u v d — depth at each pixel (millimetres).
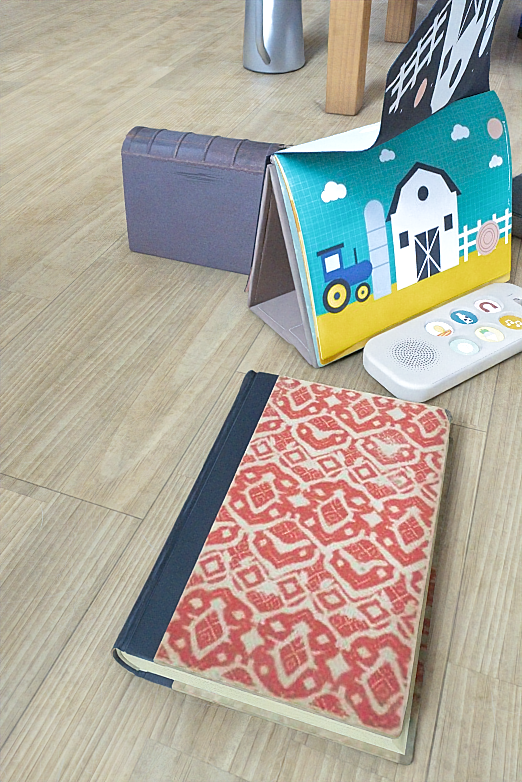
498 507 412
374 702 297
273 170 451
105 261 637
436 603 364
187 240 617
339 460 404
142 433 465
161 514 413
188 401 489
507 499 416
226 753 310
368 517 372
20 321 568
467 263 543
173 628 324
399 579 342
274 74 1043
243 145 574
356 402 441
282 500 382
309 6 1362
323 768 304
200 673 308
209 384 502
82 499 423
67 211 715
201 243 614
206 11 1349
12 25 1299
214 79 1031
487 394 488
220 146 576
